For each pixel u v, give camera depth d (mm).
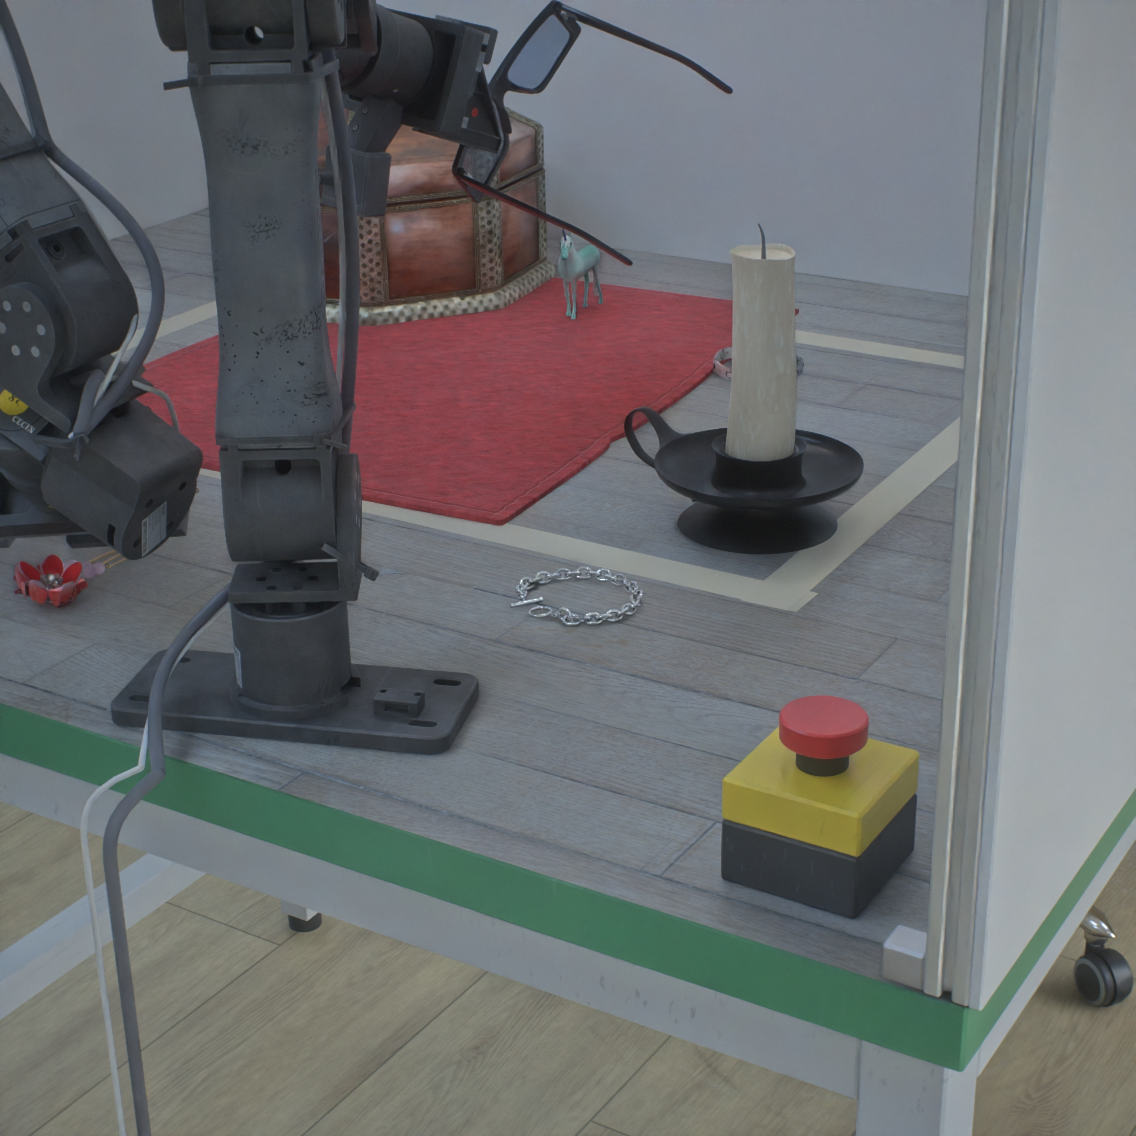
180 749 1056
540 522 1332
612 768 1030
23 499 1222
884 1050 884
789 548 1279
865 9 1751
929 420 1500
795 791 898
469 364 1629
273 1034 2312
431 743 1043
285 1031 2317
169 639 1178
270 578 1067
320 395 1024
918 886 925
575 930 942
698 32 1841
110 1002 2374
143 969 2434
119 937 1004
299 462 1040
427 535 1315
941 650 1147
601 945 937
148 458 1097
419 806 999
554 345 1671
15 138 1079
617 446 1461
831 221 1839
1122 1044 2268
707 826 976
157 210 2083
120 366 1127
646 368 1611
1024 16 682
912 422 1497
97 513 1098
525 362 1631
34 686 1126
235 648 1069
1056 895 907
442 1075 2239
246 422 1023
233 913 2541
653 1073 2235
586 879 935
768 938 889
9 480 1160
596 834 971
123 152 2025
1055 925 941
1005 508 751
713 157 1878
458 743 1057
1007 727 788
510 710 1090
